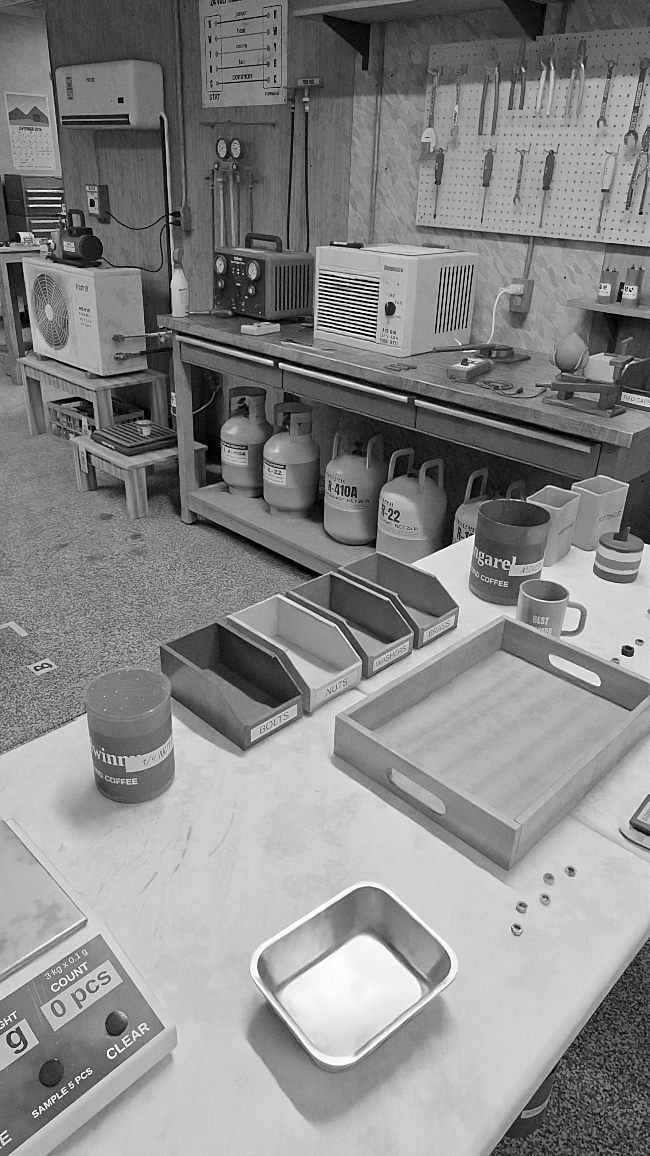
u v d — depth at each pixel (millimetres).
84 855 901
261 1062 700
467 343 2824
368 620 1348
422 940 773
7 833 823
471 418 2245
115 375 4130
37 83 7200
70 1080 637
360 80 2942
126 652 2606
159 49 3650
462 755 1066
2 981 685
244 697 1171
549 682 1227
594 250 2523
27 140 7305
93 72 3741
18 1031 655
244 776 1026
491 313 2853
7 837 818
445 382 2310
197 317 3130
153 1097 671
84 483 3828
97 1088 638
